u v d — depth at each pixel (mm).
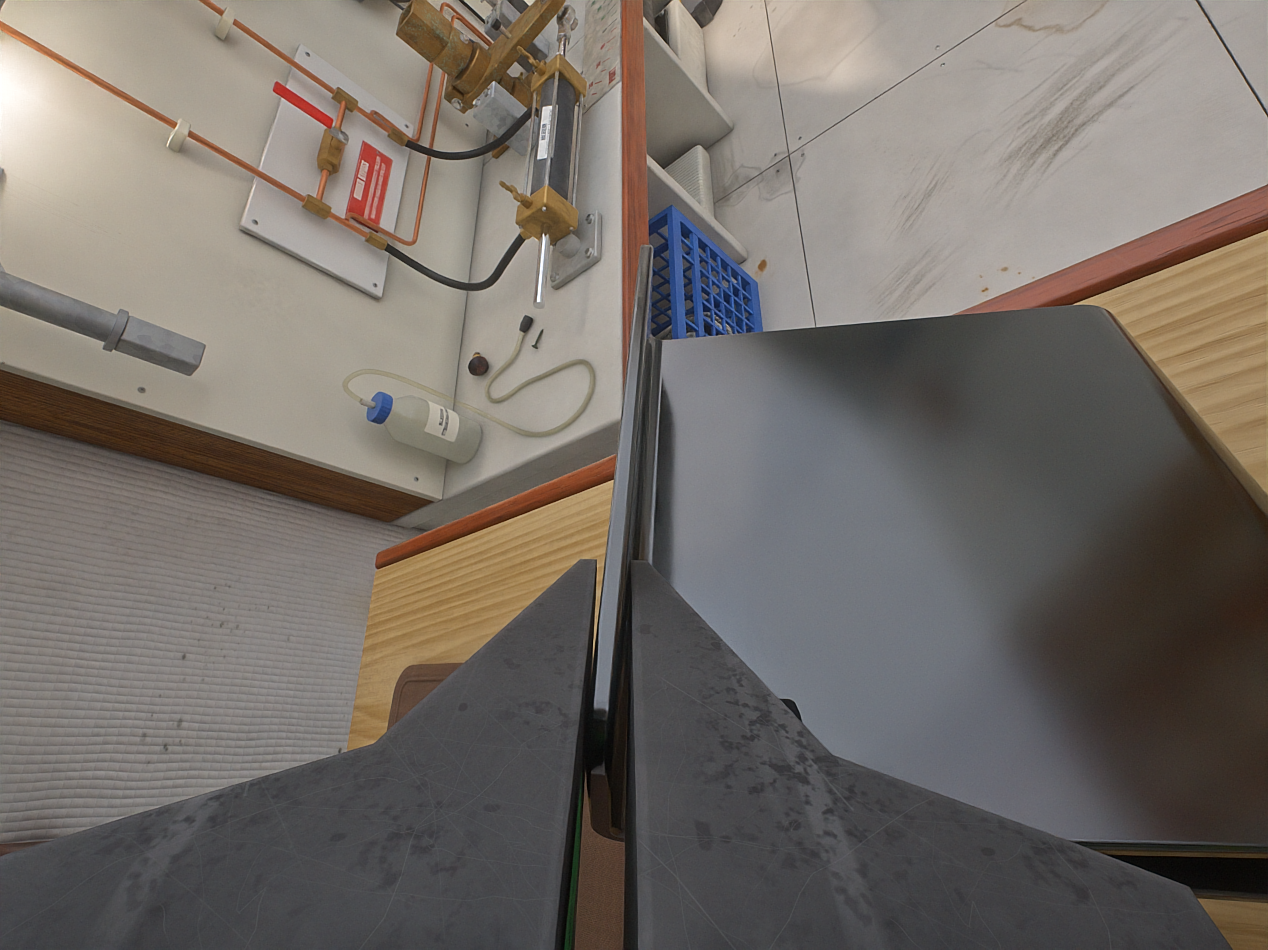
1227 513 107
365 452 958
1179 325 180
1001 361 141
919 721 90
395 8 1286
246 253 910
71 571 801
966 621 100
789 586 109
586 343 899
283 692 938
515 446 940
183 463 907
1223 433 167
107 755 777
